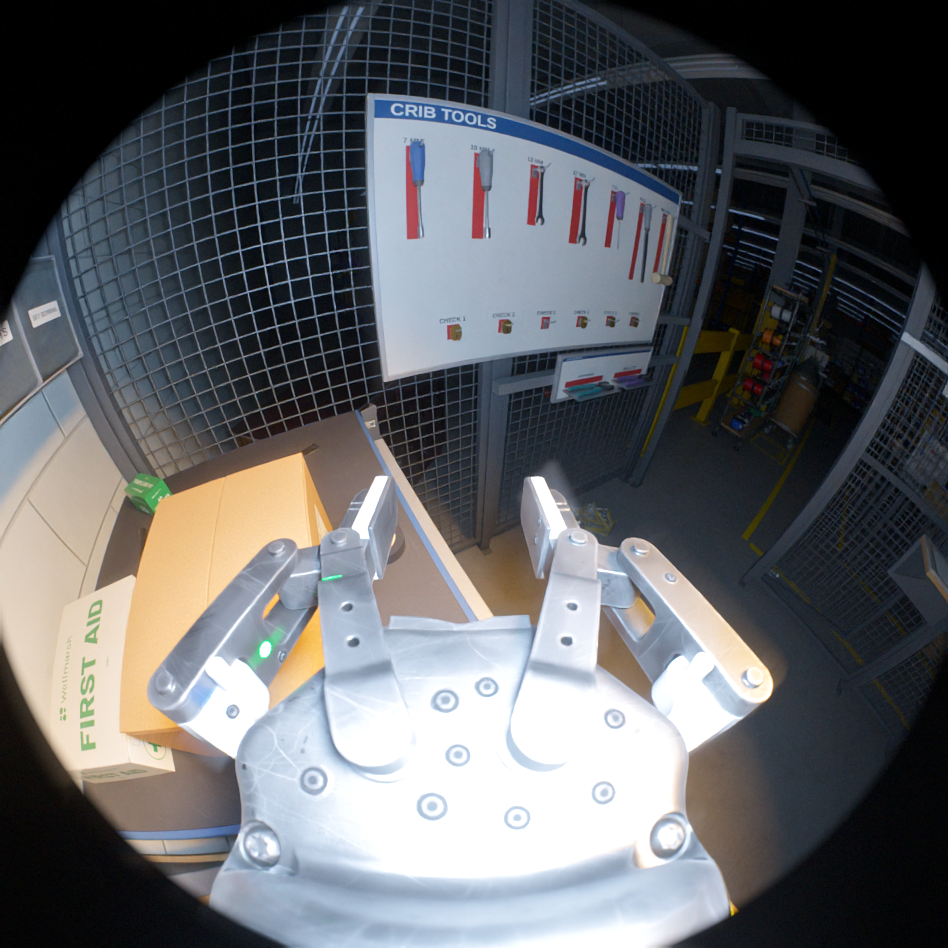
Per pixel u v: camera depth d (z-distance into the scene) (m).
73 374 0.319
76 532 0.312
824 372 3.397
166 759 0.170
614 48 1.649
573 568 0.078
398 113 0.356
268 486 0.330
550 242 0.727
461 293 0.720
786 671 1.013
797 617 1.132
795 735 0.747
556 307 0.885
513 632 0.063
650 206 0.723
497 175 0.542
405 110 0.356
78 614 0.208
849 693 0.774
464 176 0.517
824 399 4.739
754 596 1.385
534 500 0.111
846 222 3.560
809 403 2.268
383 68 2.814
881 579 1.267
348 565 0.076
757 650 1.141
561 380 1.098
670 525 1.814
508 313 0.822
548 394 3.028
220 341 1.714
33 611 0.150
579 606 0.061
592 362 1.121
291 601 0.081
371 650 0.051
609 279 0.905
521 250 0.710
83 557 0.317
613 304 0.986
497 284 0.748
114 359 0.508
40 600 0.173
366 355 1.559
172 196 0.727
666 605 0.066
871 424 0.655
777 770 0.655
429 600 0.399
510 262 0.721
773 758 0.707
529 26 0.256
